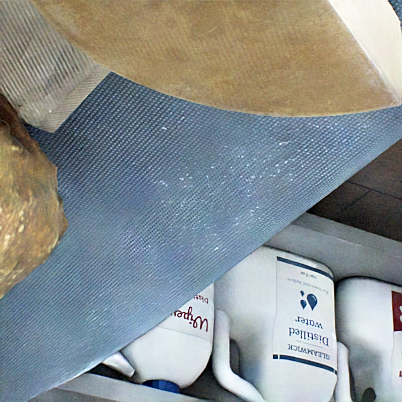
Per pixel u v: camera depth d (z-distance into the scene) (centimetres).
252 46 30.4
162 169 41.5
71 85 37.0
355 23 30.0
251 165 41.1
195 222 44.6
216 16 29.4
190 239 45.7
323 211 226.2
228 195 42.8
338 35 29.8
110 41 30.6
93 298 50.5
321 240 207.0
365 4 31.1
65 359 56.2
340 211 226.0
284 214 43.9
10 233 35.9
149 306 51.0
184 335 191.8
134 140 40.0
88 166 41.5
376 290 216.6
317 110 32.7
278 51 30.5
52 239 38.2
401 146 206.2
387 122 38.6
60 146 40.4
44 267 48.2
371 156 40.8
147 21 29.7
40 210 36.9
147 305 50.9
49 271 48.5
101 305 51.0
